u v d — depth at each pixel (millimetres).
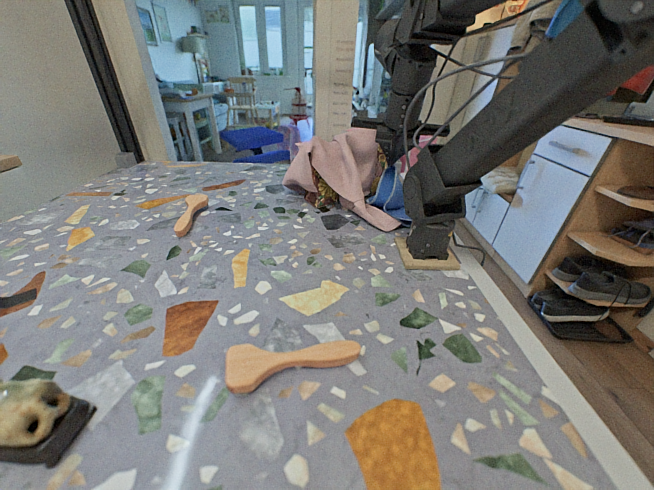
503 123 262
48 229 502
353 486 201
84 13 640
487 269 1751
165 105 3004
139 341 303
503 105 259
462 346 304
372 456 217
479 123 287
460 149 316
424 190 379
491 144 278
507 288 1601
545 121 244
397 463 213
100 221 530
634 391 1095
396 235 505
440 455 218
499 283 1638
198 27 5858
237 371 247
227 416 239
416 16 338
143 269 409
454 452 220
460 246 445
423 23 335
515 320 341
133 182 707
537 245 1442
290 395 256
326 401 252
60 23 1111
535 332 1335
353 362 285
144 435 226
